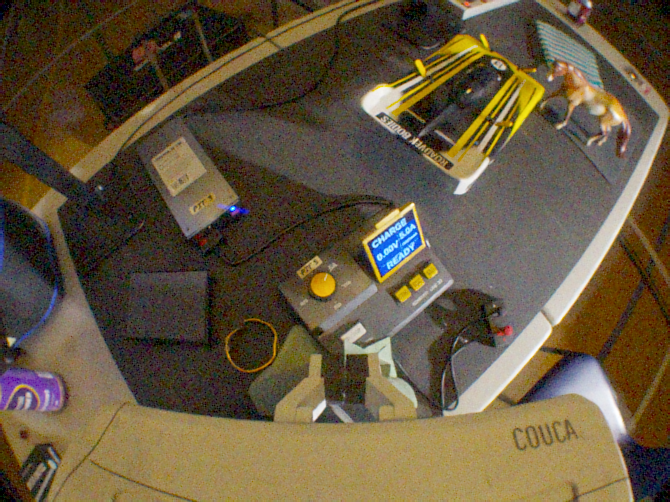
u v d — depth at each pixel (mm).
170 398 426
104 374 435
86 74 1649
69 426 402
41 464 338
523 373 1129
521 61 629
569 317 1188
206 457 96
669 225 1321
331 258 422
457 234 500
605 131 503
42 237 450
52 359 437
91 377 432
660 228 1315
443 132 431
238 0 1798
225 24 1006
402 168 533
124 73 951
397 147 545
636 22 2098
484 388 434
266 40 634
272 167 534
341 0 736
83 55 1727
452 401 426
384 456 97
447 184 525
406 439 103
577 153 553
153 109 586
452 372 433
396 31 635
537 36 669
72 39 1827
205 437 103
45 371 399
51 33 1925
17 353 434
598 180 536
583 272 484
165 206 515
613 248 1279
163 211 512
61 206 519
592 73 622
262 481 89
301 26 653
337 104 573
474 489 82
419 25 633
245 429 108
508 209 513
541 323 461
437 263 434
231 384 435
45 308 417
